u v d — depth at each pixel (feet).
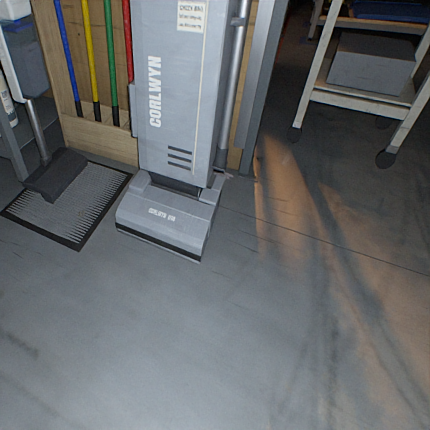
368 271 2.750
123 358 2.306
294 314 2.493
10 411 2.083
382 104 3.400
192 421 2.006
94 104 3.898
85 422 2.024
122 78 3.785
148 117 2.565
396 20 6.490
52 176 3.572
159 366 2.257
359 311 2.488
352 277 2.713
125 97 3.939
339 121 4.622
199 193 3.019
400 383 2.109
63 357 2.326
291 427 1.957
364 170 3.770
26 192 3.683
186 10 1.917
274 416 2.004
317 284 2.678
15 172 4.006
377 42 3.627
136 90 2.481
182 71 2.175
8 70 2.859
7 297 2.706
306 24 8.281
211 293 2.659
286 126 4.572
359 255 2.877
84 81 4.105
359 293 2.601
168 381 2.183
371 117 4.668
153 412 2.051
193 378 2.190
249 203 3.427
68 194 3.615
